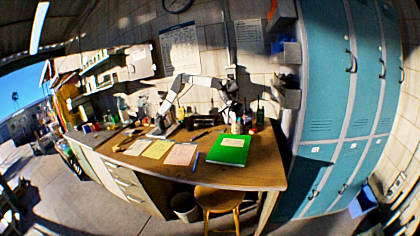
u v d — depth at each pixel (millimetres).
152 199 835
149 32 986
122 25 1016
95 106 1638
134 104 1347
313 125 500
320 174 575
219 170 555
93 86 1283
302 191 657
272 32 672
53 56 1264
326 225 606
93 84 1271
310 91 454
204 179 516
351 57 296
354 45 289
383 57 208
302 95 477
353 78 349
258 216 830
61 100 1279
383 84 258
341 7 241
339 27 292
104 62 1151
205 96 1085
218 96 1055
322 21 318
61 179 1371
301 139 543
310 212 719
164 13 886
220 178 510
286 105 519
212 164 598
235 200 629
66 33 1295
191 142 804
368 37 227
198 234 897
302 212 739
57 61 1743
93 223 834
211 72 995
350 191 536
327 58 374
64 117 1339
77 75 1559
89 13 1022
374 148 377
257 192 1206
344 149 474
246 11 739
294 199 701
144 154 723
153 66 1013
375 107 324
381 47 195
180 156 681
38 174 1254
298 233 678
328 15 293
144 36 1013
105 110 1574
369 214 352
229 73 902
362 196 556
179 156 682
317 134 507
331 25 307
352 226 412
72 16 991
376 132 352
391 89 228
